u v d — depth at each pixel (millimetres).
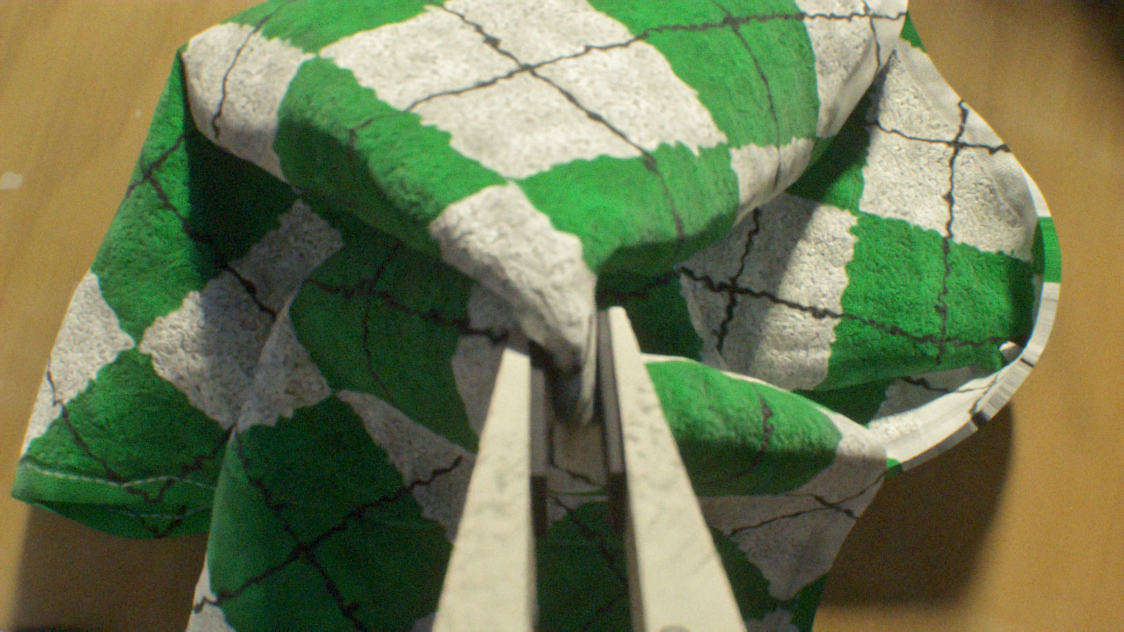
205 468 225
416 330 166
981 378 254
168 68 252
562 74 170
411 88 162
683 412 152
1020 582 262
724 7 204
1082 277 268
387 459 212
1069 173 270
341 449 210
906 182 255
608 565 231
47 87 250
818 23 225
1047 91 271
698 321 223
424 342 164
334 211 222
